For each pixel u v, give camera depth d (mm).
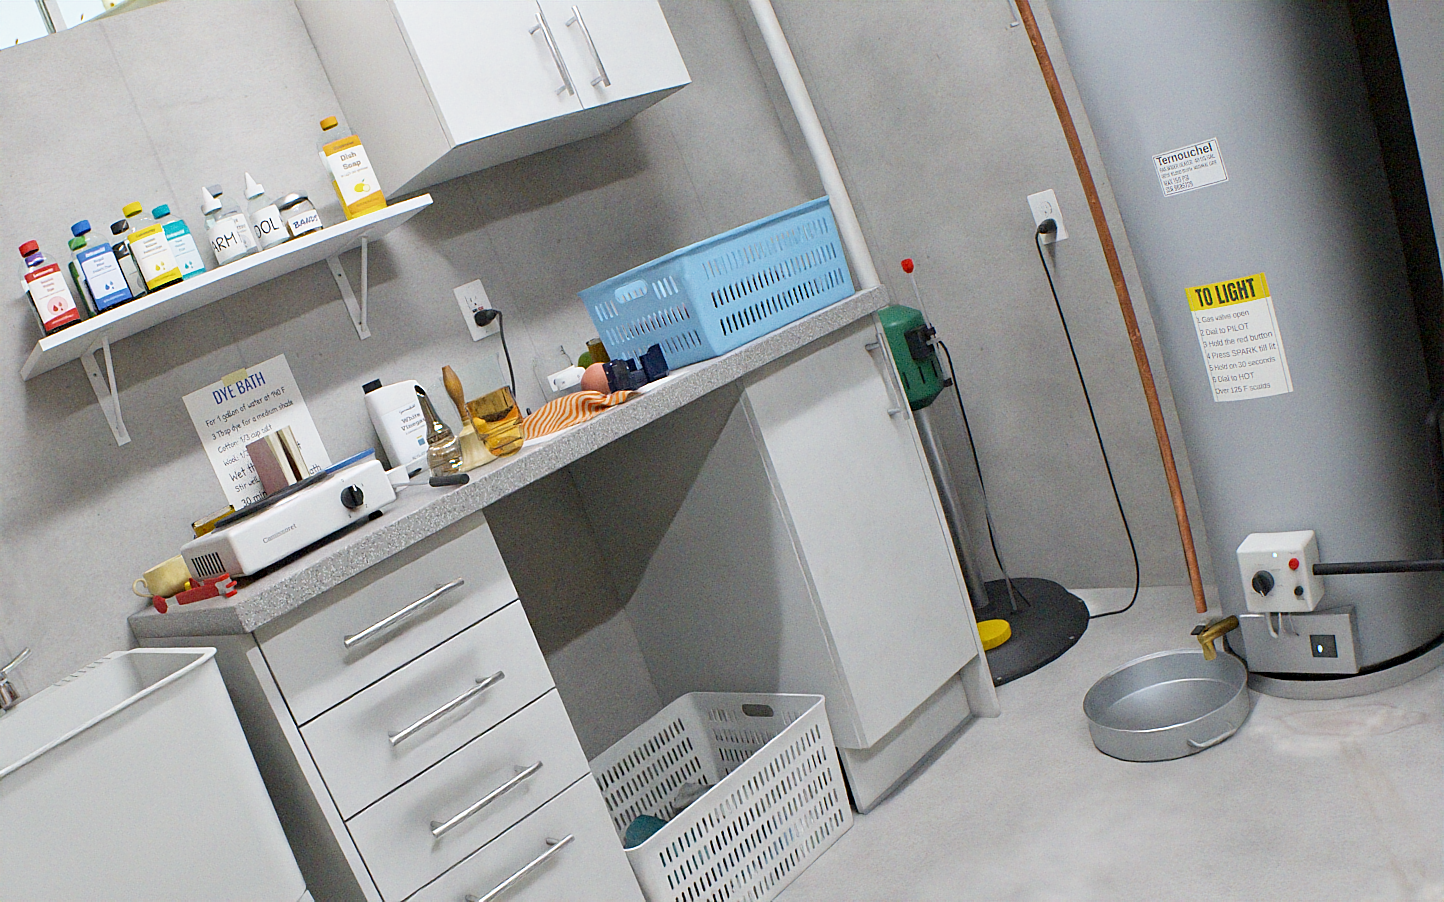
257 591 1457
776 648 2179
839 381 2044
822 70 2580
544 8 2012
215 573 1662
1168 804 1759
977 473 2521
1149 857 1660
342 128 2140
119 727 1358
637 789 2550
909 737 2261
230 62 2012
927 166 2499
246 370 2059
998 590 2790
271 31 2051
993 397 2680
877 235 2714
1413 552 1644
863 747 2114
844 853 2100
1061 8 1645
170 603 1683
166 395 1984
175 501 2001
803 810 2087
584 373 2054
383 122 2050
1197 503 2353
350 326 2166
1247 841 1568
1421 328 1772
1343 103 1452
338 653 1549
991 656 2464
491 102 1958
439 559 1626
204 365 2019
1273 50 1429
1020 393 2611
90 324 1699
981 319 2598
